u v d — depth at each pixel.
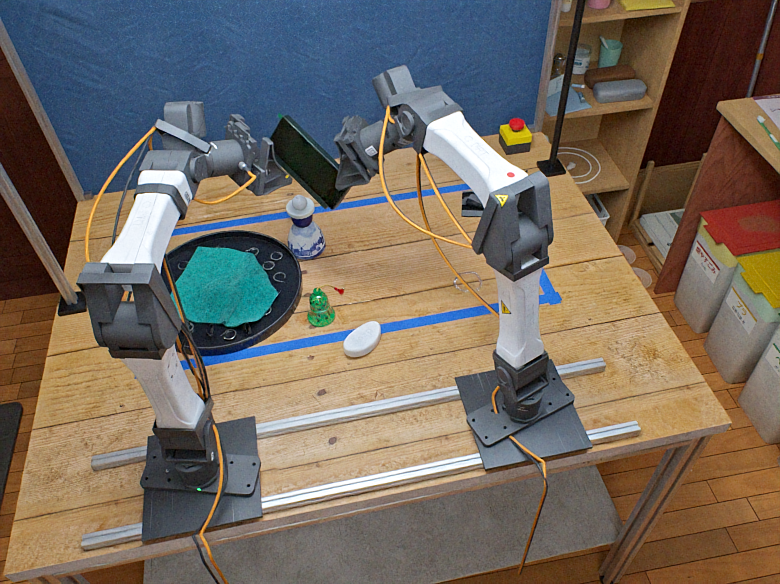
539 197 0.908
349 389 1.261
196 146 0.987
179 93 1.559
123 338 0.838
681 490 2.014
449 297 1.416
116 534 1.064
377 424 1.205
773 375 2.005
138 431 1.215
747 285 2.053
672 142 2.694
